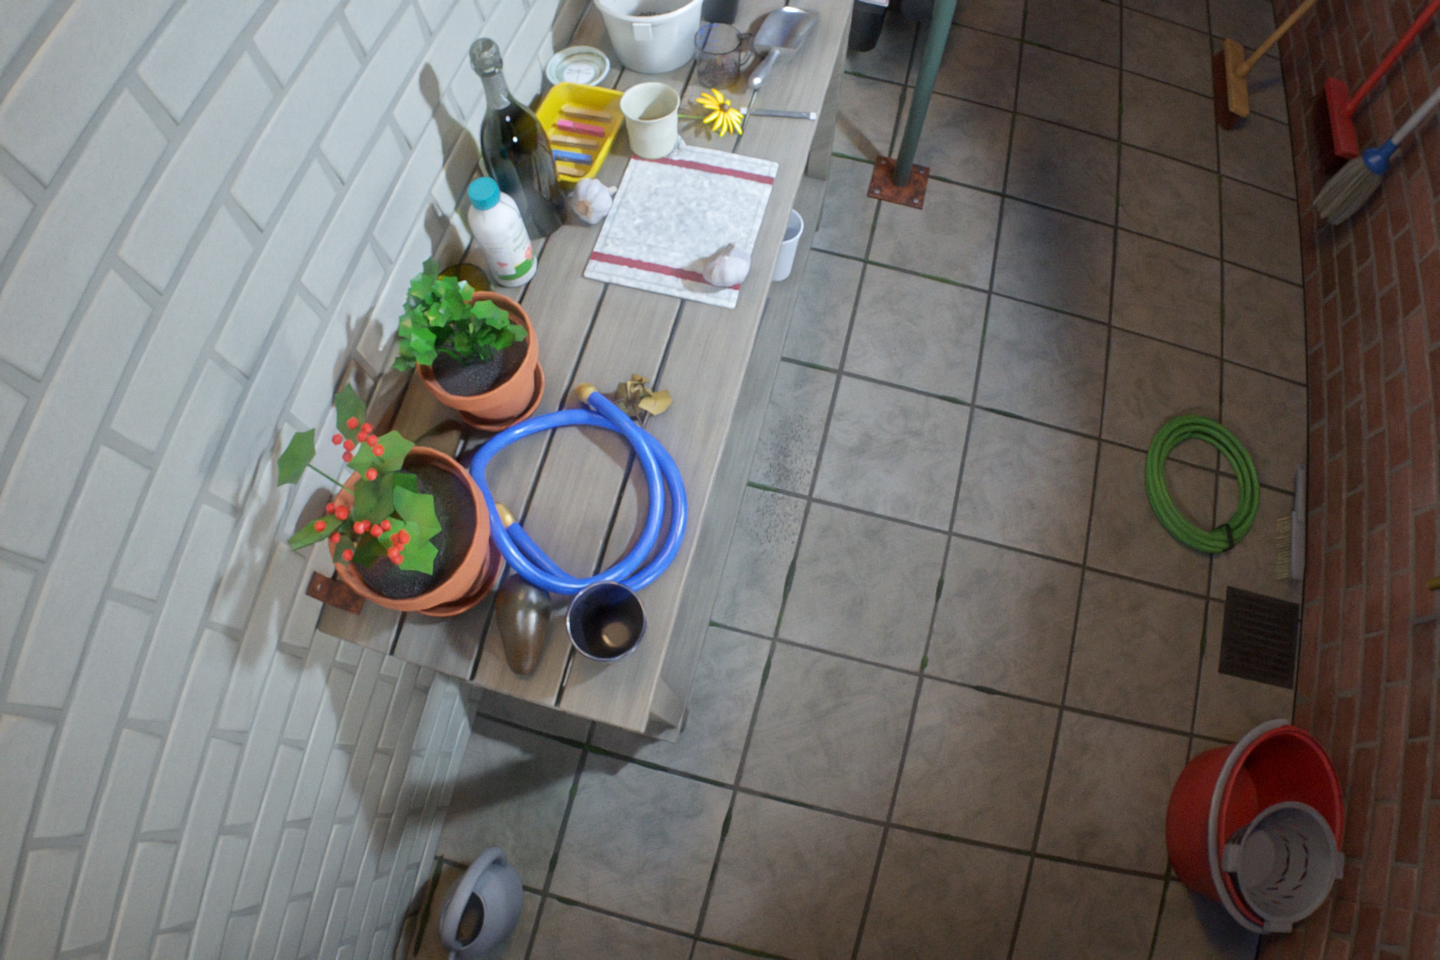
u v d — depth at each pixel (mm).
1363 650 1468
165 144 546
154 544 651
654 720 1399
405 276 981
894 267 1988
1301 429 1864
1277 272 2006
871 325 1937
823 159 1757
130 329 566
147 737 679
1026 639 1713
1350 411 1687
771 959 1521
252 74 615
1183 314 1957
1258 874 1407
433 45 880
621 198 1139
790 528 1788
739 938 1533
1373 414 1597
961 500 1807
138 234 548
